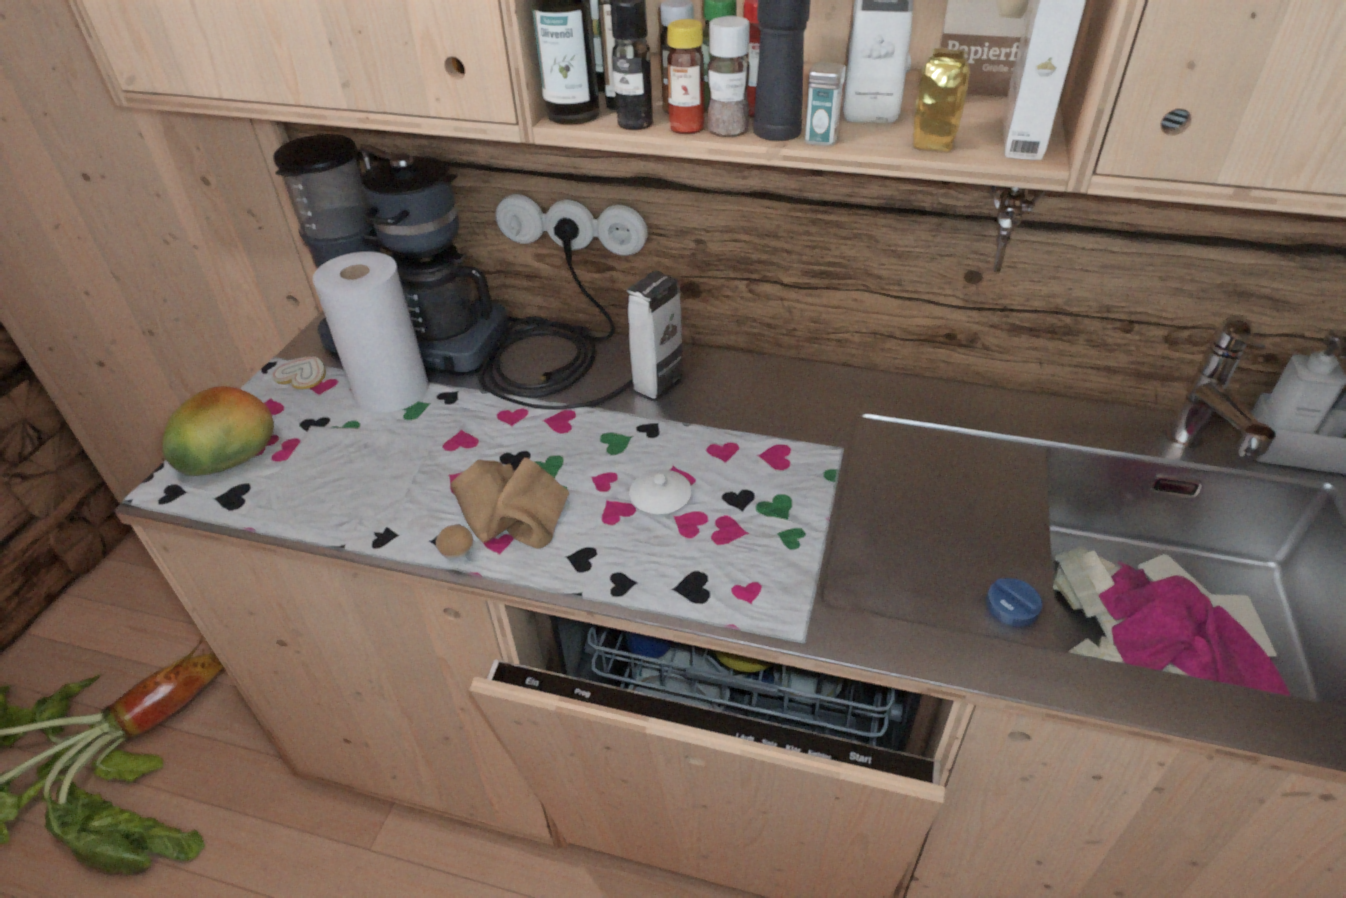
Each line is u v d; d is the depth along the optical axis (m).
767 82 0.955
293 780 1.934
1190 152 0.868
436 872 1.777
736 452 1.347
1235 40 0.796
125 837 1.803
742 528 1.227
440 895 1.743
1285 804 1.024
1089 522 1.425
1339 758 0.952
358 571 1.215
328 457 1.355
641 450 1.356
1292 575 1.331
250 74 1.097
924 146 0.961
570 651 1.422
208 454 1.271
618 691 1.130
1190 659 1.202
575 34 0.975
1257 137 0.843
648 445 1.364
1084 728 1.031
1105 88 0.850
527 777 1.378
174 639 2.228
